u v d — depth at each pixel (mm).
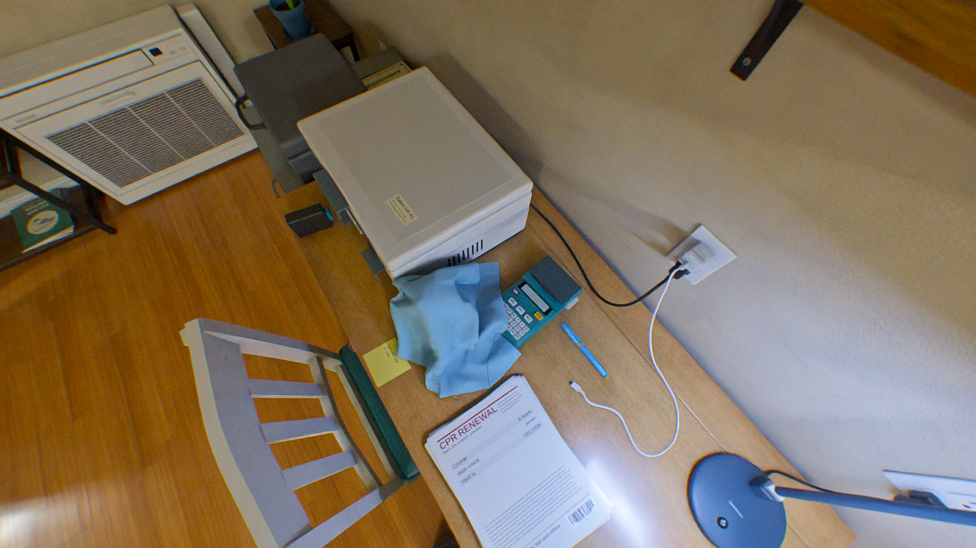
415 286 620
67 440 1347
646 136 553
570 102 655
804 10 330
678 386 698
